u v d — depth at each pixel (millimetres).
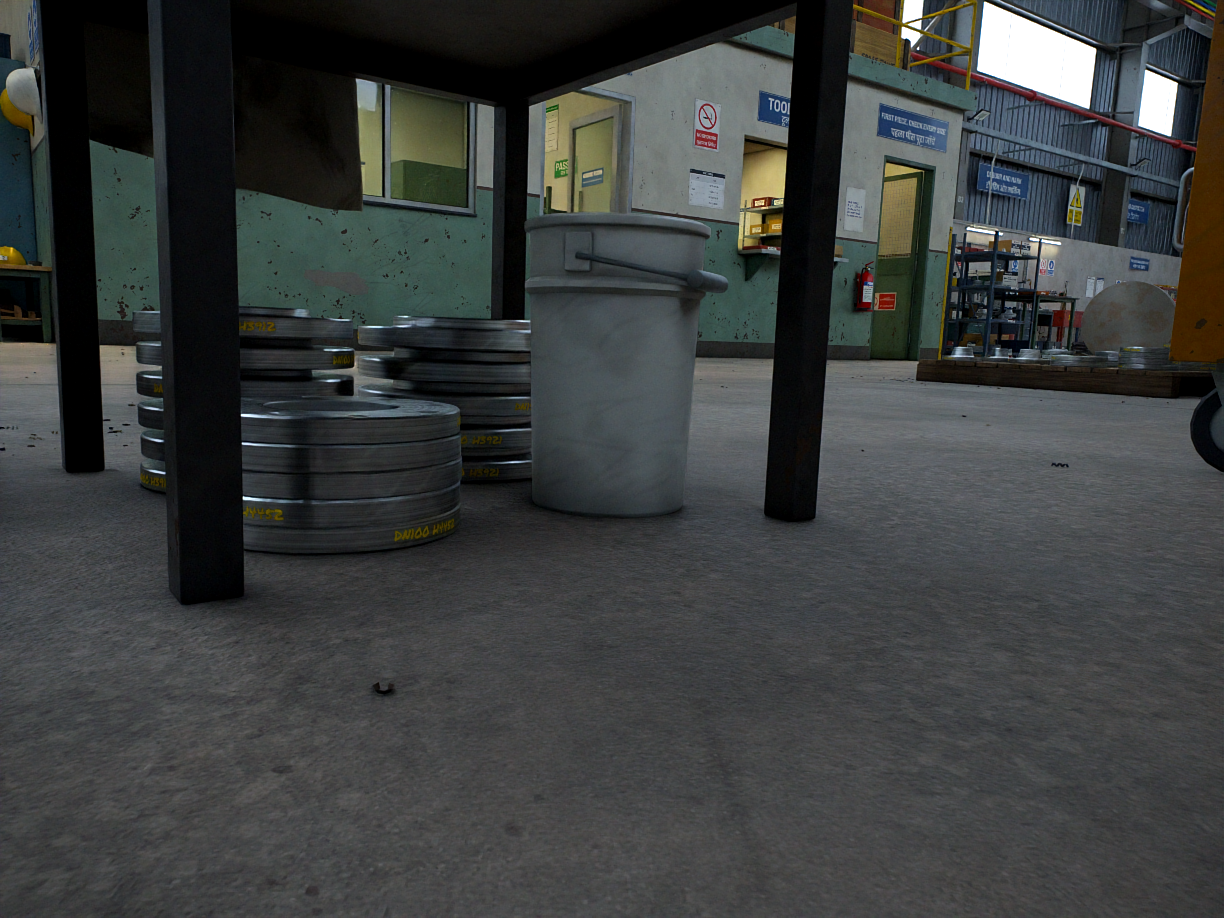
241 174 1205
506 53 1231
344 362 1018
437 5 1060
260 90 1206
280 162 1227
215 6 556
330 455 720
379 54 1223
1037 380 4191
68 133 1025
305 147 1238
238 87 1191
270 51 1142
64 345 1049
